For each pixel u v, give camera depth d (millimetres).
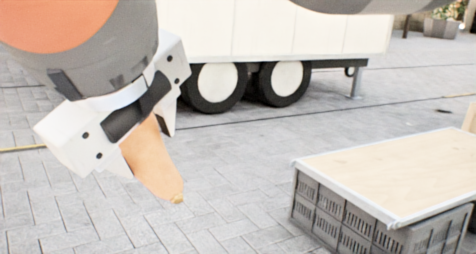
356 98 4272
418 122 3661
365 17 3862
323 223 1739
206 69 3189
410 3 215
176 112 3363
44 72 248
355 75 4254
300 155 2696
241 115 3422
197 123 3135
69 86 255
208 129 3029
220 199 2058
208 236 1748
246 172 2381
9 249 1564
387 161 1836
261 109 3648
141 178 394
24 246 1585
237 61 3238
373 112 3858
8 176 2102
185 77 376
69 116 303
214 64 3213
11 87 3641
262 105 3769
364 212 1544
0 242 1596
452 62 7644
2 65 4422
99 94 272
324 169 1694
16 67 4387
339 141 3019
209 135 2911
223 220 1878
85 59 240
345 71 5326
